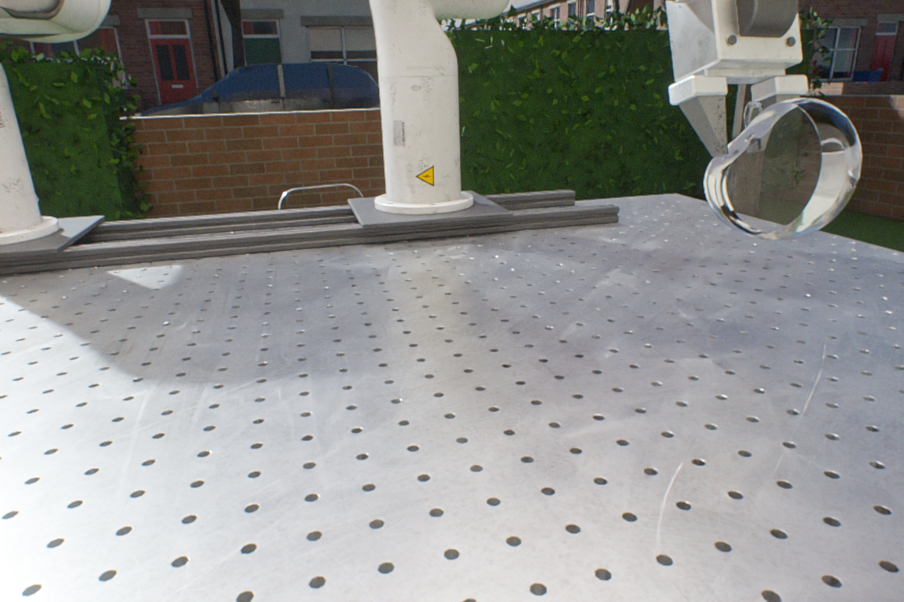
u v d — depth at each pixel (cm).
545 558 23.4
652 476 28.1
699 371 38.1
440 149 73.7
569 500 26.6
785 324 45.0
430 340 43.9
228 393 37.0
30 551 24.5
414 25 68.6
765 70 40.4
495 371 38.9
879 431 31.2
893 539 23.9
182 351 43.2
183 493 27.8
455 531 25.0
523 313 48.6
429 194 74.9
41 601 22.1
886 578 22.1
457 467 29.2
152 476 29.1
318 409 34.8
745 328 44.5
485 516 25.8
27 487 28.6
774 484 27.3
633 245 68.0
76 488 28.4
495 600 21.6
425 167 73.8
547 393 35.9
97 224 75.7
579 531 25.1
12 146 65.2
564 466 29.0
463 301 51.7
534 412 33.9
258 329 46.9
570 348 42.0
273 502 27.0
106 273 62.8
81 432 33.1
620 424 32.5
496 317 48.0
